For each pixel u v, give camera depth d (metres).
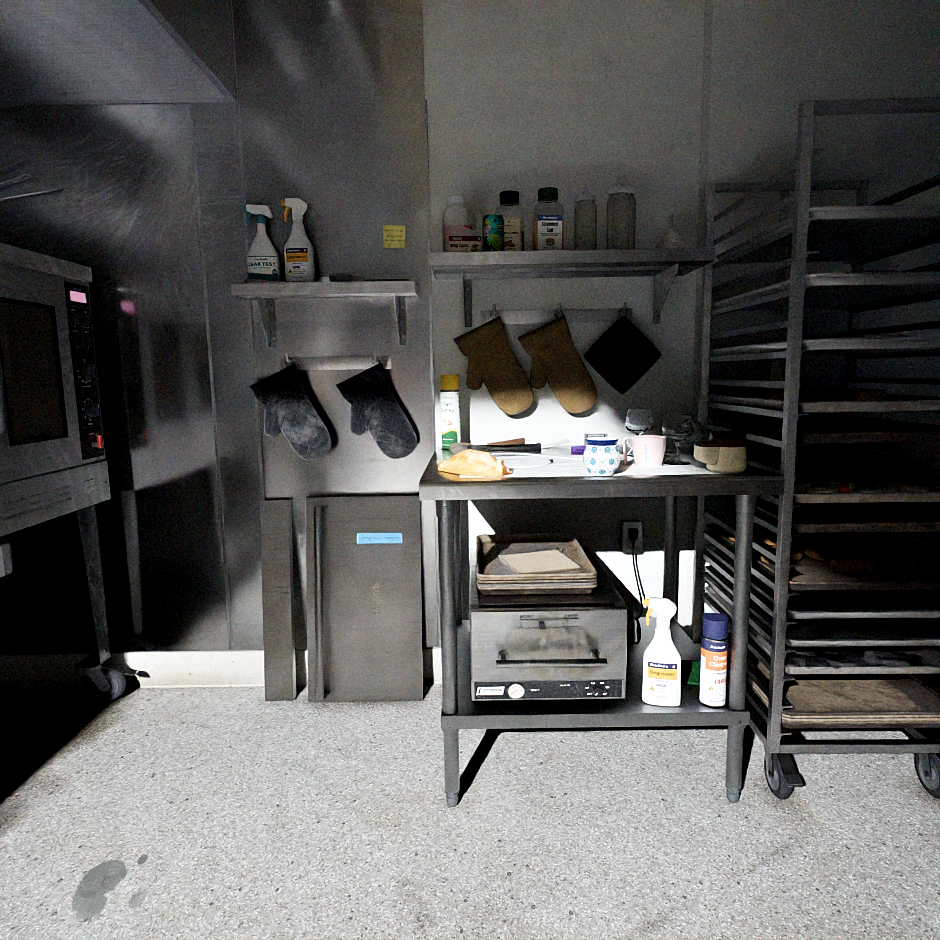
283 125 2.200
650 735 2.091
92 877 1.532
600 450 1.588
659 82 2.181
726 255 2.085
